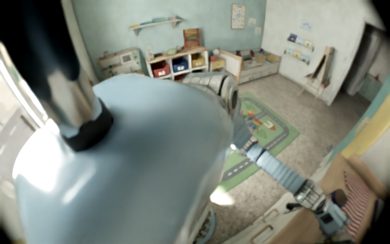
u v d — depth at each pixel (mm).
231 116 231
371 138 331
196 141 83
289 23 2232
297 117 1918
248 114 2040
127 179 54
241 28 2735
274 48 2978
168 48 2407
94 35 1650
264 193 1160
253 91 2570
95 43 1738
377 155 271
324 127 1663
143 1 1664
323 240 211
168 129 76
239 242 587
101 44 1800
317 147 1425
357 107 1903
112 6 1502
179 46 2324
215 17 2347
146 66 2441
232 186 1277
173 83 115
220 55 2899
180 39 2388
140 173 58
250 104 2259
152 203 55
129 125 73
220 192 1245
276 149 1534
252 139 429
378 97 423
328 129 1615
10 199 179
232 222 1001
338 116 1792
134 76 130
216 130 106
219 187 1287
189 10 2069
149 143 68
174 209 63
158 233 52
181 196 68
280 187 1168
